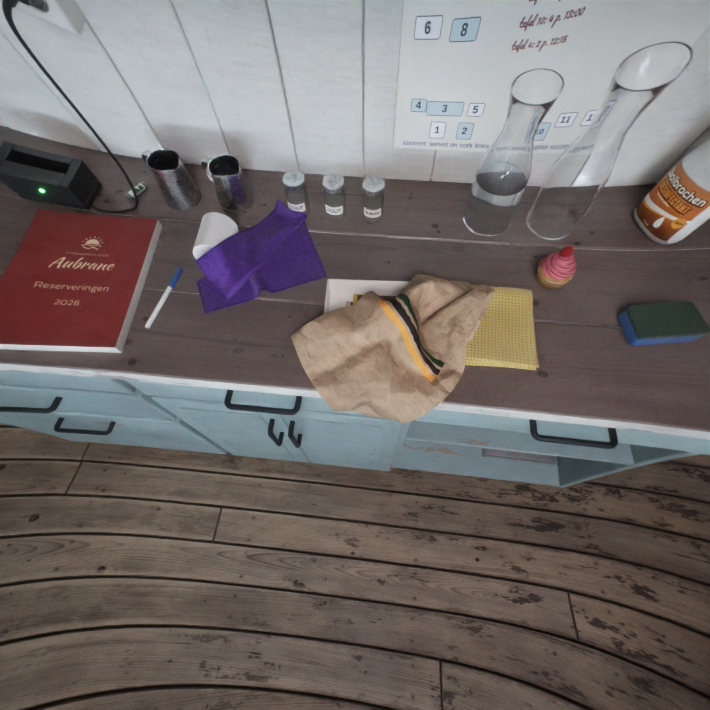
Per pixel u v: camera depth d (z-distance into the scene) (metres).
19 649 1.357
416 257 0.806
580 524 1.439
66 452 1.588
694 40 0.687
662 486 1.494
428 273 0.789
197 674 1.291
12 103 0.902
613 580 1.373
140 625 1.361
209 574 1.394
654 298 0.752
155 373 0.707
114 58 0.776
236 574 1.391
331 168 0.893
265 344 0.727
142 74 0.783
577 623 1.325
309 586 1.371
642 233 0.816
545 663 1.286
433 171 0.872
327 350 0.693
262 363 0.711
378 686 1.263
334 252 0.816
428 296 0.693
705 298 0.748
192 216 0.864
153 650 1.320
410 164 0.862
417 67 0.696
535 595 1.352
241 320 0.750
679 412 0.660
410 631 1.313
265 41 0.700
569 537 1.422
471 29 0.654
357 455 1.209
